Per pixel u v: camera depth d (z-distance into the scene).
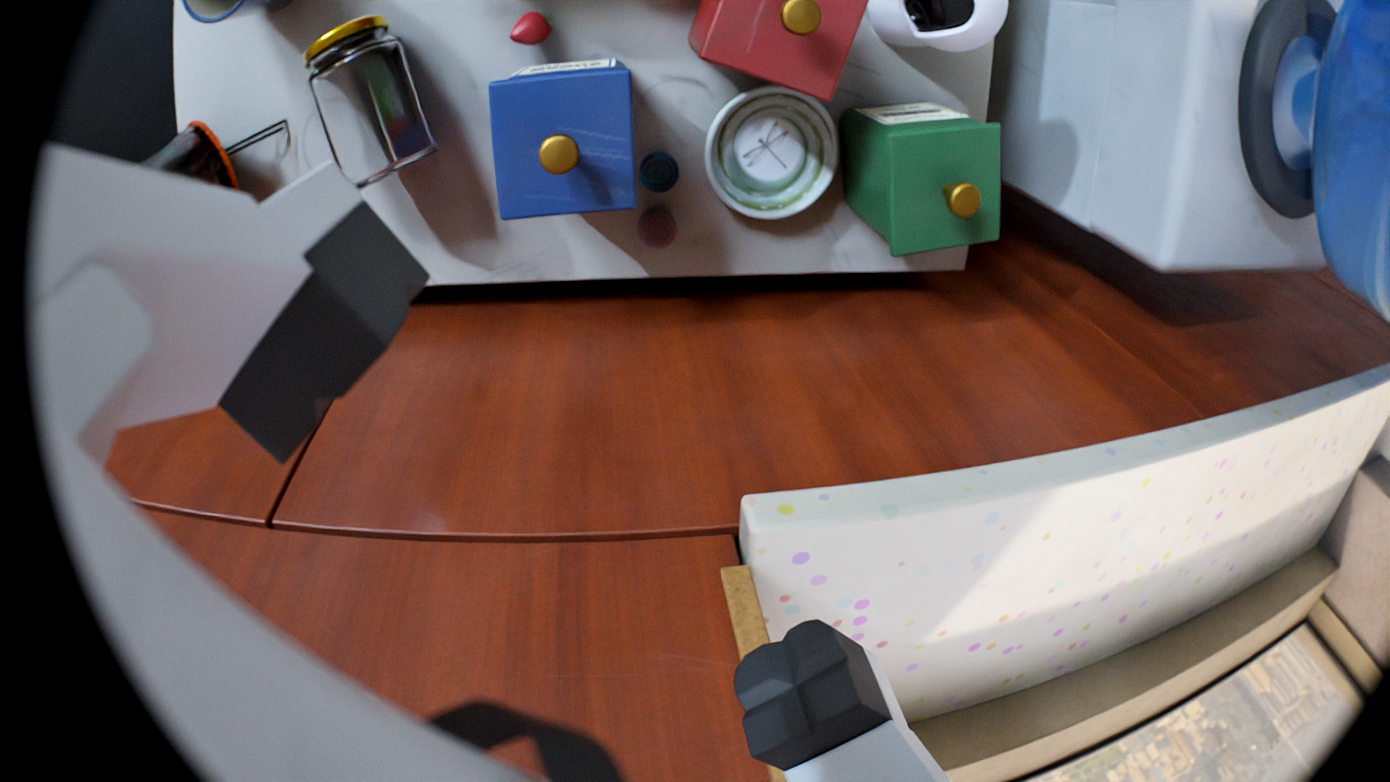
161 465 0.273
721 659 0.237
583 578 0.271
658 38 0.438
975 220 0.425
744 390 0.423
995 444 0.377
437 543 0.277
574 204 0.371
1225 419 0.357
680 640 0.244
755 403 0.410
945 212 0.418
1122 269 0.683
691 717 0.210
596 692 0.216
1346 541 0.450
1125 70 0.449
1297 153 0.421
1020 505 0.307
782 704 0.079
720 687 0.224
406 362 0.422
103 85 0.527
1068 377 0.453
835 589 0.304
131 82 0.601
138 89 0.624
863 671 0.082
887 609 0.321
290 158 0.409
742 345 0.477
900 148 0.395
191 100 0.363
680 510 0.317
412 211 0.450
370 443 0.336
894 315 0.536
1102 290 0.619
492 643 0.230
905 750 0.073
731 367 0.448
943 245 0.428
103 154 0.556
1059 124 0.549
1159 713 0.428
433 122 0.427
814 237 0.522
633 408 0.397
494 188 0.457
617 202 0.376
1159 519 0.351
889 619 0.325
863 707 0.073
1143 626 0.420
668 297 0.545
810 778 0.076
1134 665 0.410
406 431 0.352
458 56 0.413
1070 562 0.343
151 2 0.604
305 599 0.225
